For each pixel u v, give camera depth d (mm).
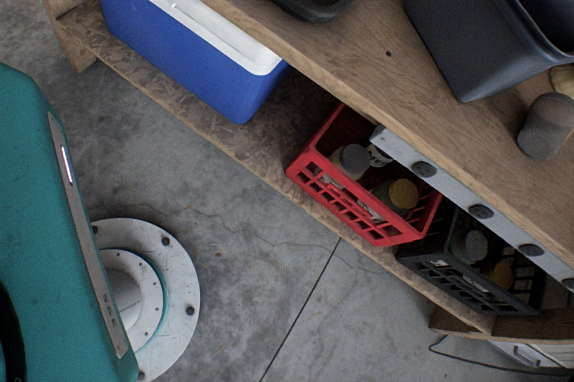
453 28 380
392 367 1026
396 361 1038
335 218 887
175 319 892
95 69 1198
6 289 171
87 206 997
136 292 757
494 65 340
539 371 1137
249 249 1077
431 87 402
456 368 1073
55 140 235
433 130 373
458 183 432
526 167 391
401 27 436
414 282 867
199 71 809
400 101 378
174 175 1114
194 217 1074
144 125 1160
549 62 287
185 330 887
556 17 348
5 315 163
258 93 778
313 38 383
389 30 426
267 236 1111
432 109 387
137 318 792
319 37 387
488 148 386
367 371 1002
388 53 406
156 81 917
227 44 658
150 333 785
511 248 1000
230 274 1029
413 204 765
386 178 984
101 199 1018
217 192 1129
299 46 372
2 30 1156
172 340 867
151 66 933
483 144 386
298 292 1059
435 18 402
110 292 242
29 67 1128
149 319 799
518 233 434
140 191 1062
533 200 372
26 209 193
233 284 1018
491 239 986
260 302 1016
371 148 925
